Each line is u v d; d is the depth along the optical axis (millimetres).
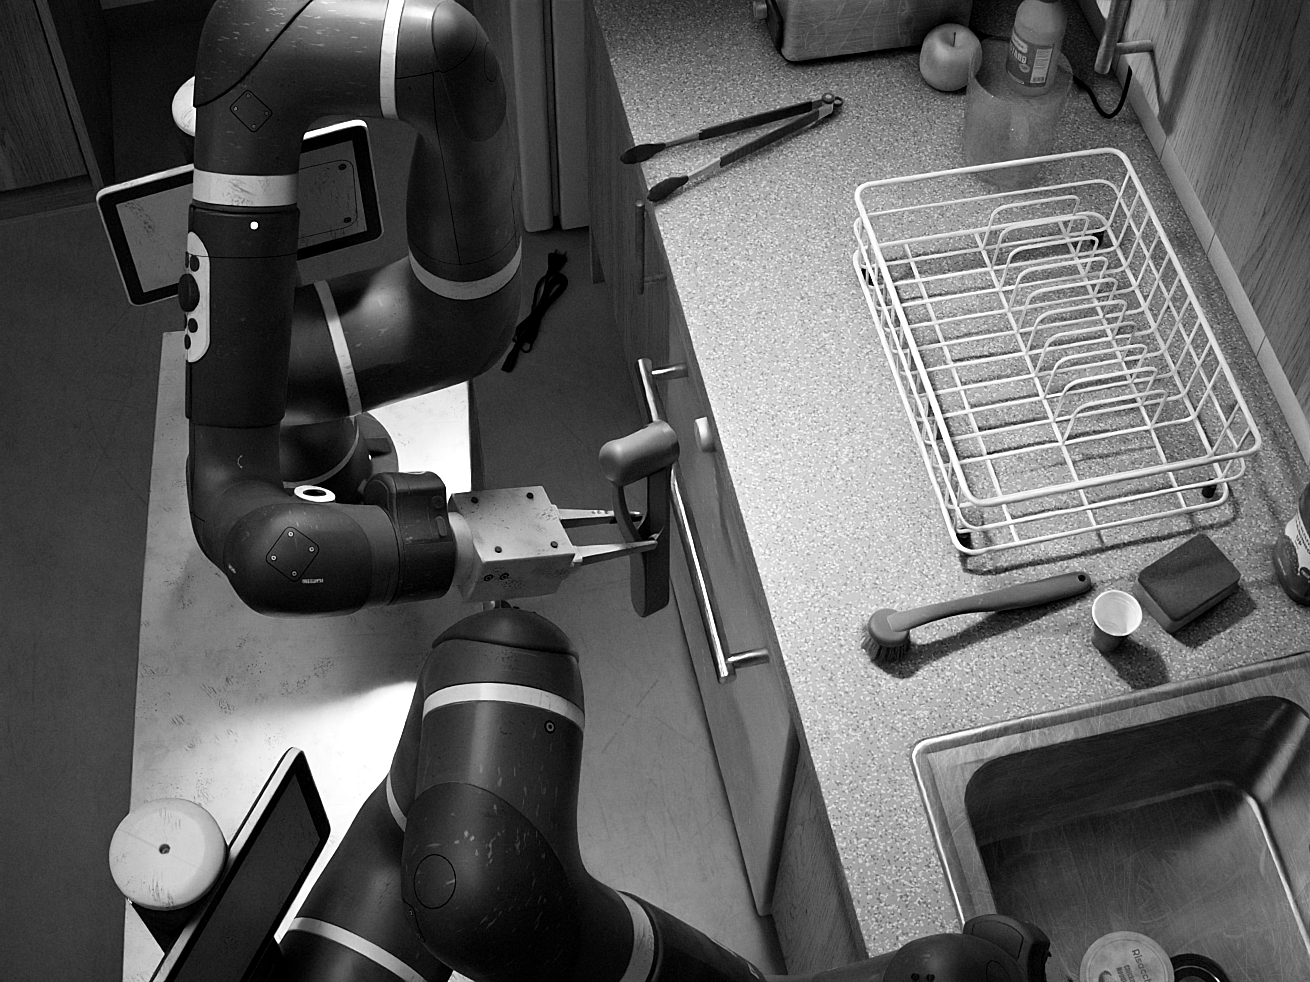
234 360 1535
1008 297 2091
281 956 1451
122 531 2972
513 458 3059
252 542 1459
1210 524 1928
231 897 1315
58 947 2583
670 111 2242
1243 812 1930
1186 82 1367
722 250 2122
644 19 2330
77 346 3177
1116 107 2260
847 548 1908
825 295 2088
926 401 1885
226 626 2032
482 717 1148
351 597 1490
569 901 1130
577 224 3274
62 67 2981
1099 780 1871
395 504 1517
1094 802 1911
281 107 1485
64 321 3207
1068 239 2011
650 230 2481
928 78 2252
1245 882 1886
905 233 2140
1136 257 2127
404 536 1515
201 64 1484
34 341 3183
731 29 2322
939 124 2237
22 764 2742
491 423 3096
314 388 1786
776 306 2079
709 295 2086
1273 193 1263
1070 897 1878
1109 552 1908
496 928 1096
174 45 3588
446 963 1125
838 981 1396
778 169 2192
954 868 1713
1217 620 1864
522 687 1159
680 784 2746
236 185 1496
